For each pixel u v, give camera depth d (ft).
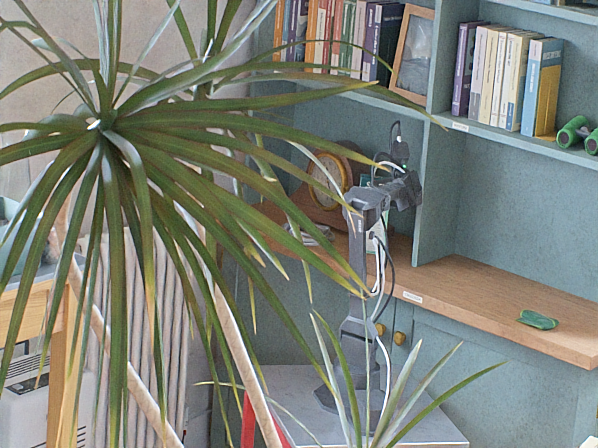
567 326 12.410
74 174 5.433
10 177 12.577
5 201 10.906
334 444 11.439
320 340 8.452
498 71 12.919
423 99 13.381
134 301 13.483
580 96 13.007
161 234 5.423
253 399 7.193
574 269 13.223
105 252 13.037
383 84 13.892
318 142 5.124
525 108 12.786
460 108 13.227
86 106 5.815
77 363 11.151
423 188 13.278
